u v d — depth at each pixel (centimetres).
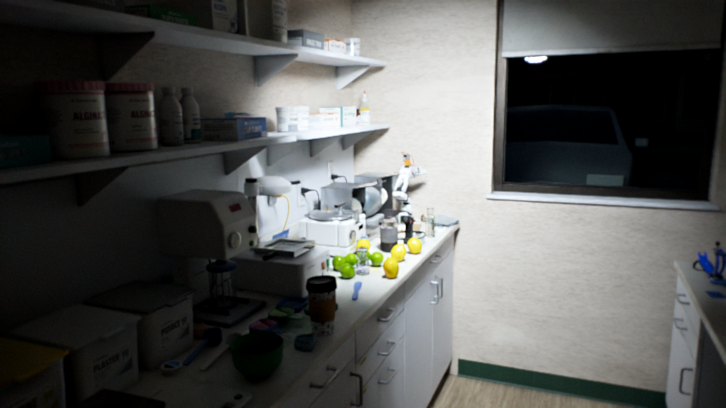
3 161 104.7
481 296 296.0
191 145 157.0
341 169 293.6
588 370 281.1
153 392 118.9
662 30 248.2
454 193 291.8
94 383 115.1
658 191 262.6
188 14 149.8
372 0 290.5
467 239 293.4
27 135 109.4
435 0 278.1
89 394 114.2
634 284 265.5
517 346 293.2
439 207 296.3
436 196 295.8
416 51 286.3
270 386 124.2
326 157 275.6
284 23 194.3
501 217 284.4
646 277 262.9
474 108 280.0
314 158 263.3
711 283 217.9
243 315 162.3
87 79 142.2
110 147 136.2
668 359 265.6
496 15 269.5
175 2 170.6
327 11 269.3
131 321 122.7
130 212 157.3
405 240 245.3
